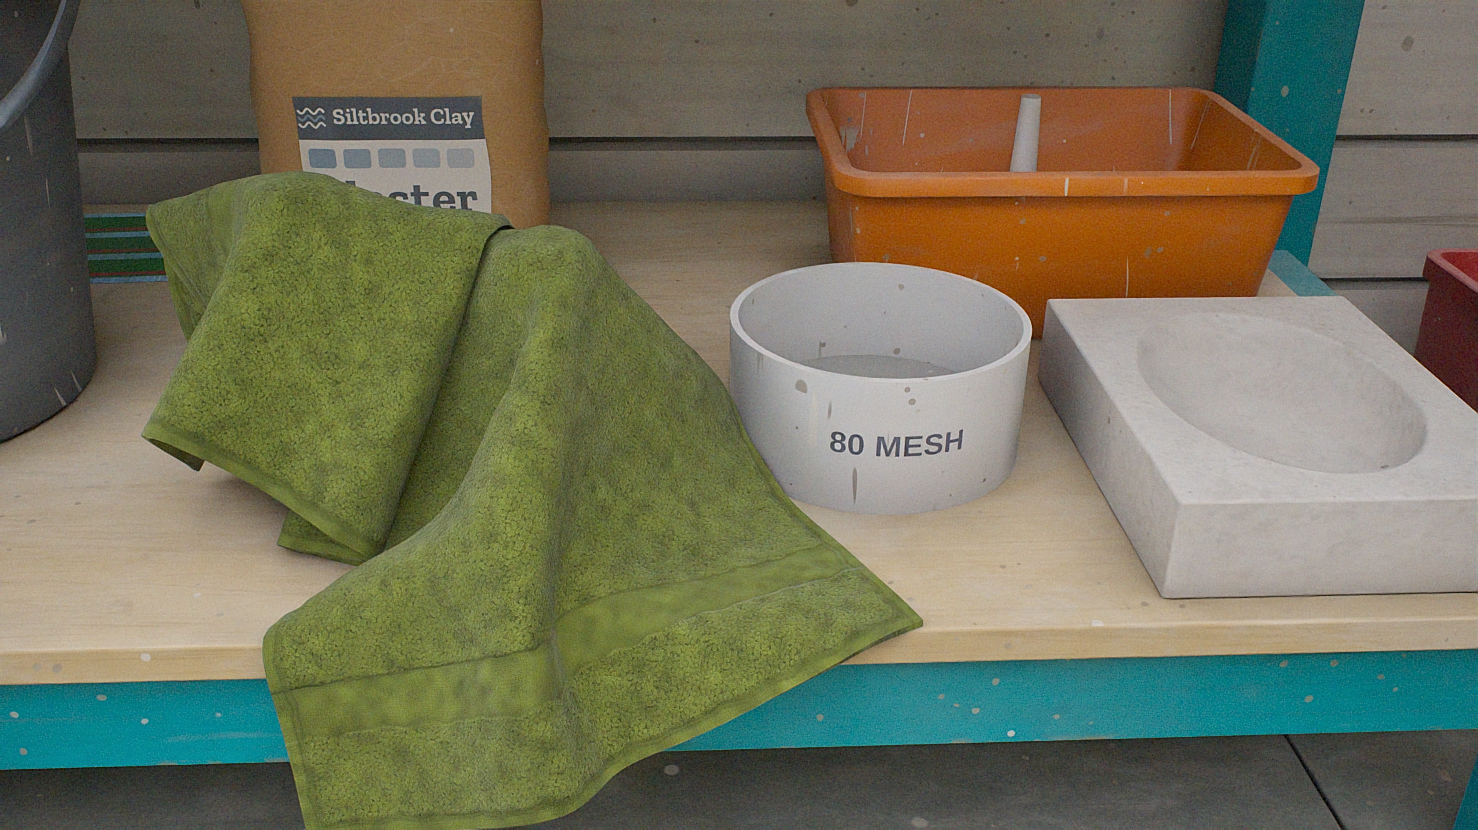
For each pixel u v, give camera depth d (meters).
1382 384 0.701
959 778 0.797
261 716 0.606
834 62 1.045
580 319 0.595
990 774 0.800
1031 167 0.872
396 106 0.788
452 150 0.801
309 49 0.774
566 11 1.017
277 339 0.599
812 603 0.594
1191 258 0.821
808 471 0.668
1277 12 0.964
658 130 1.062
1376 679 0.632
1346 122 1.090
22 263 0.693
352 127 0.792
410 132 0.795
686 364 0.653
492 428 0.569
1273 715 0.638
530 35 0.797
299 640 0.569
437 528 0.575
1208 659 0.621
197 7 1.001
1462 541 0.602
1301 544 0.598
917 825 0.763
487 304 0.608
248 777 0.790
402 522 0.635
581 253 0.602
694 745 0.627
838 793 0.785
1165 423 0.647
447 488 0.635
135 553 0.629
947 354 0.771
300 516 0.625
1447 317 1.060
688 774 0.797
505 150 0.808
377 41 0.774
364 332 0.603
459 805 0.573
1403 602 0.608
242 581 0.611
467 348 0.620
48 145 0.695
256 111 0.802
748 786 0.789
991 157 0.963
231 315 0.592
